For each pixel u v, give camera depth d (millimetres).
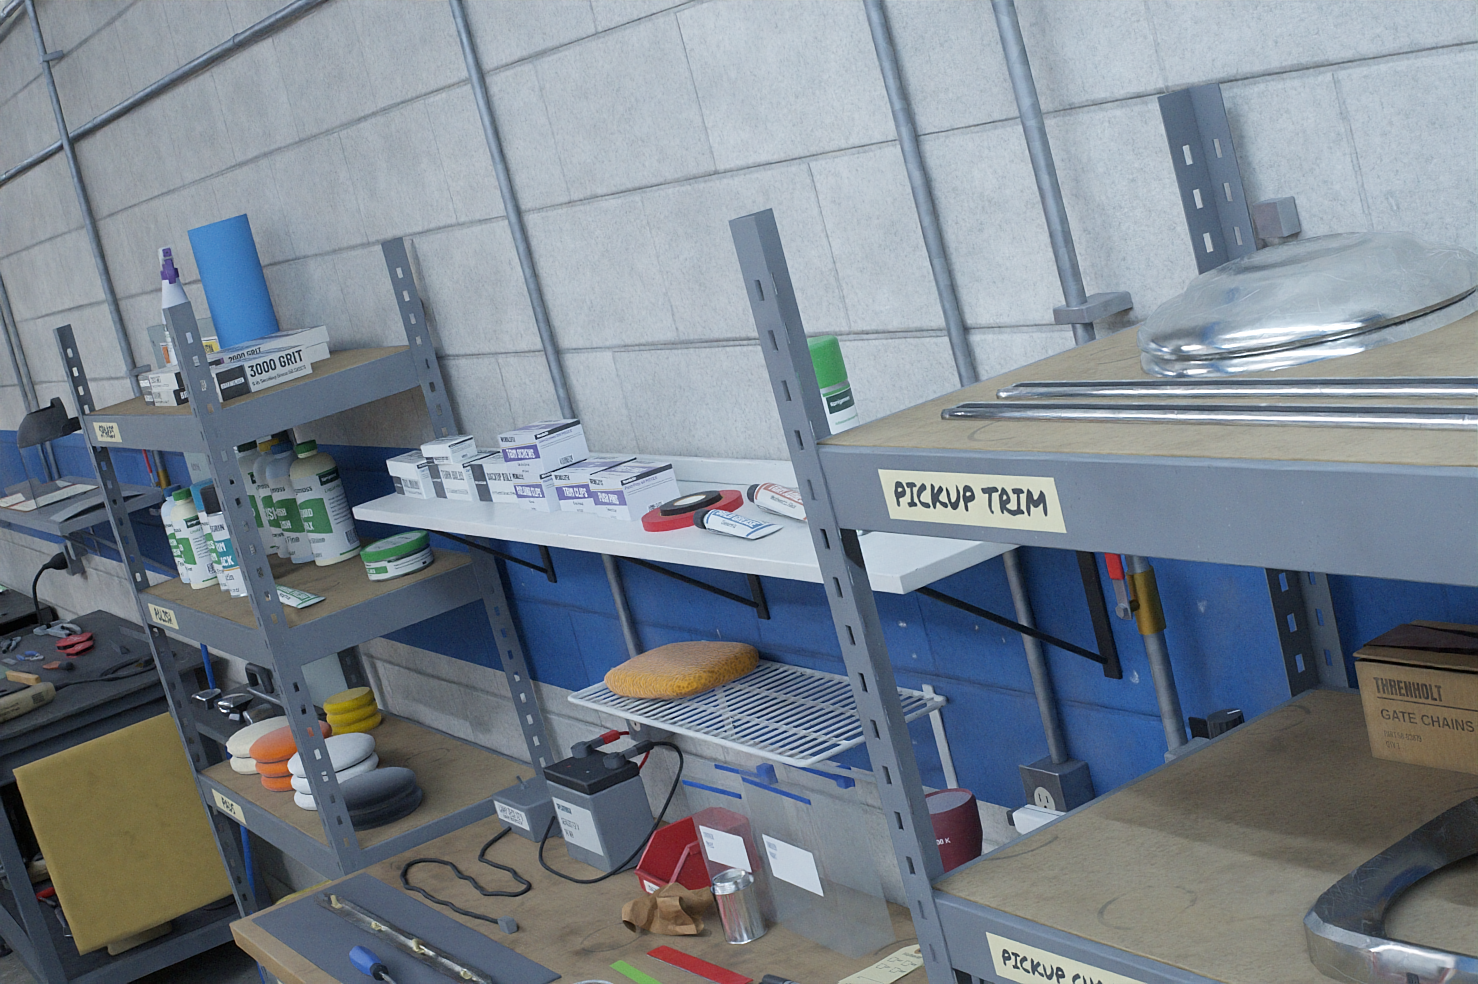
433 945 2961
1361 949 1302
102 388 5694
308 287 3937
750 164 2472
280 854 5644
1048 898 1587
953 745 2509
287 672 3338
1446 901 1396
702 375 2737
